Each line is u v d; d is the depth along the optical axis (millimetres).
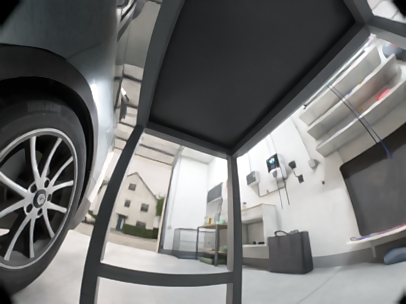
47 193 302
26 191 205
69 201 457
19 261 132
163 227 2769
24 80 240
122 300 365
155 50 336
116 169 455
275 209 1608
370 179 681
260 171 2140
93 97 442
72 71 263
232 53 377
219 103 546
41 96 200
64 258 541
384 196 527
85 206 667
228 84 473
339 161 1028
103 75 454
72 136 397
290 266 914
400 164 458
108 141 811
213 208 3176
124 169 470
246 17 277
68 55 220
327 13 201
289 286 599
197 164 4168
